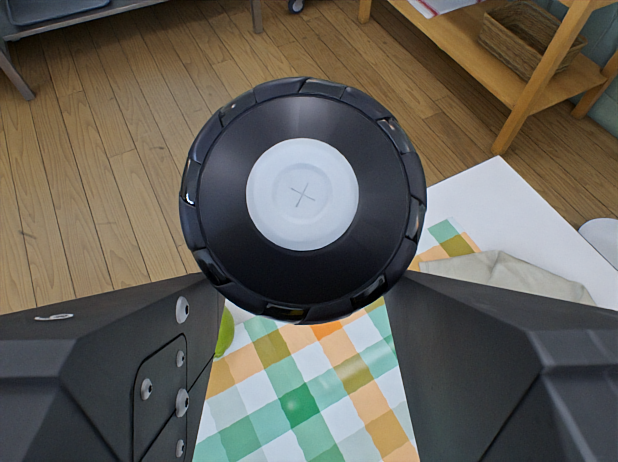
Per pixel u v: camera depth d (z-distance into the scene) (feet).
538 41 5.517
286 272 0.318
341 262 0.319
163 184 5.097
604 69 5.243
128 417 0.208
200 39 6.720
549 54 4.177
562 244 1.917
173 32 6.810
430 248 1.889
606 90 5.568
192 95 5.987
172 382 0.276
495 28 5.204
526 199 2.055
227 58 6.467
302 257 0.311
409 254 0.336
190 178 0.331
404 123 5.760
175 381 0.283
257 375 1.570
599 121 5.808
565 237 1.939
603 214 4.981
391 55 6.590
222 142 0.329
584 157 5.479
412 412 0.347
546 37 5.404
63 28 6.810
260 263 0.319
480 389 0.211
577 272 1.840
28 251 4.556
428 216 1.988
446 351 0.262
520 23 5.656
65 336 0.166
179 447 0.285
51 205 4.895
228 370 1.579
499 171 2.151
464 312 0.232
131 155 5.343
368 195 0.314
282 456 1.427
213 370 1.578
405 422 1.493
